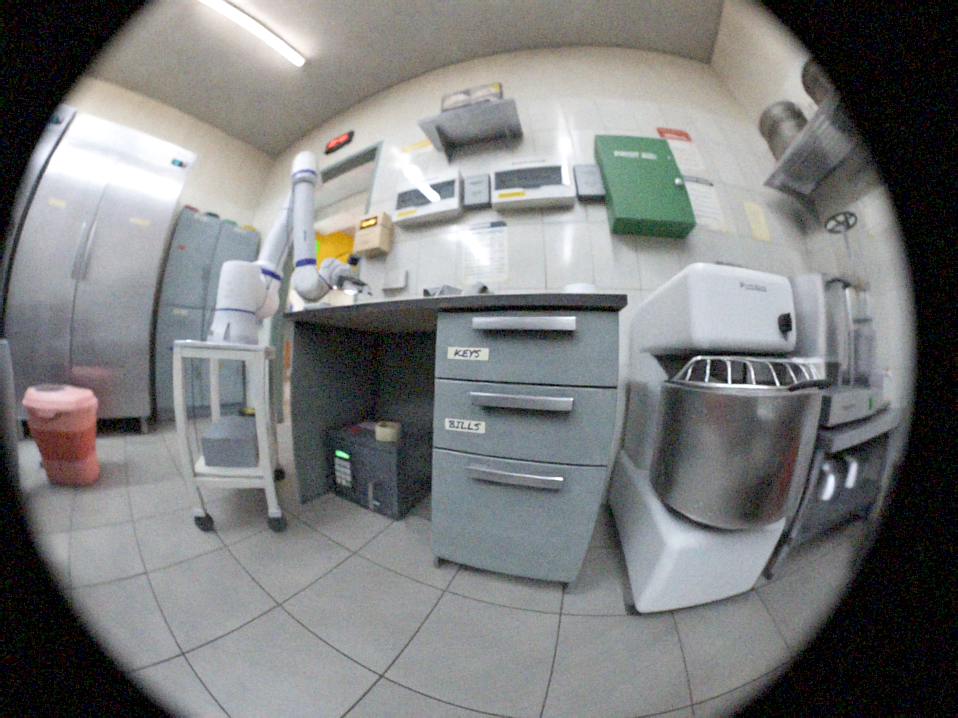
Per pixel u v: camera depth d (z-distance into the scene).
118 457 0.487
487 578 0.538
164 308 1.147
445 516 0.556
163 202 0.811
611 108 0.856
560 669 0.215
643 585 0.310
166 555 0.264
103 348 0.565
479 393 0.514
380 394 1.250
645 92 0.758
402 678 0.214
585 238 0.947
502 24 0.827
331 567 0.516
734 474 0.224
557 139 0.984
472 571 0.569
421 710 0.140
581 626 0.321
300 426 0.839
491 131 1.043
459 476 0.548
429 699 0.168
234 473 0.559
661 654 0.155
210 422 1.429
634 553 0.425
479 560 0.517
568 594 0.438
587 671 0.191
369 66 1.209
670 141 0.745
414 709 0.141
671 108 0.704
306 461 0.850
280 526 0.609
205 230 1.379
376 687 0.181
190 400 1.370
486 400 0.507
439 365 0.577
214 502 0.615
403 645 0.302
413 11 0.723
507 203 1.015
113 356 0.637
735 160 0.581
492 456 0.531
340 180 3.721
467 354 0.553
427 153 1.260
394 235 1.306
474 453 0.549
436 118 0.965
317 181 0.946
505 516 0.503
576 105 0.933
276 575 0.418
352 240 6.159
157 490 0.490
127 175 0.468
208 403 1.527
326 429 0.944
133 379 0.775
